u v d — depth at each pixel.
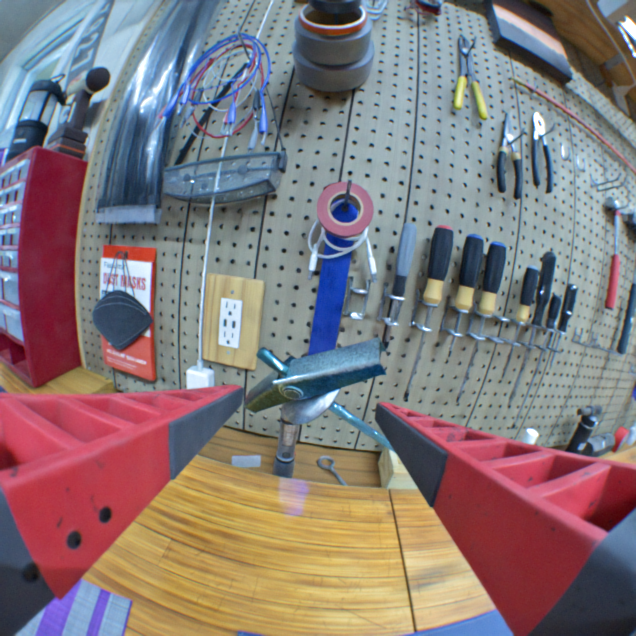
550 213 0.310
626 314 0.301
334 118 0.311
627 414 0.378
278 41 0.278
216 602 0.124
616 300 0.324
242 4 0.250
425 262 0.348
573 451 0.341
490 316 0.323
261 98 0.232
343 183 0.285
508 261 0.338
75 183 0.326
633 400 0.368
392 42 0.266
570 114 0.241
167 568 0.142
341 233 0.296
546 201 0.307
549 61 0.198
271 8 0.254
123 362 0.393
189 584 0.134
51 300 0.334
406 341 0.379
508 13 0.175
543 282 0.307
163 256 0.369
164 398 0.059
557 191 0.299
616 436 0.343
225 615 0.113
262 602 0.135
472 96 0.280
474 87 0.262
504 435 0.402
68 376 0.381
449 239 0.301
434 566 0.178
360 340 0.378
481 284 0.348
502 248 0.296
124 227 0.362
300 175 0.333
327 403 0.074
